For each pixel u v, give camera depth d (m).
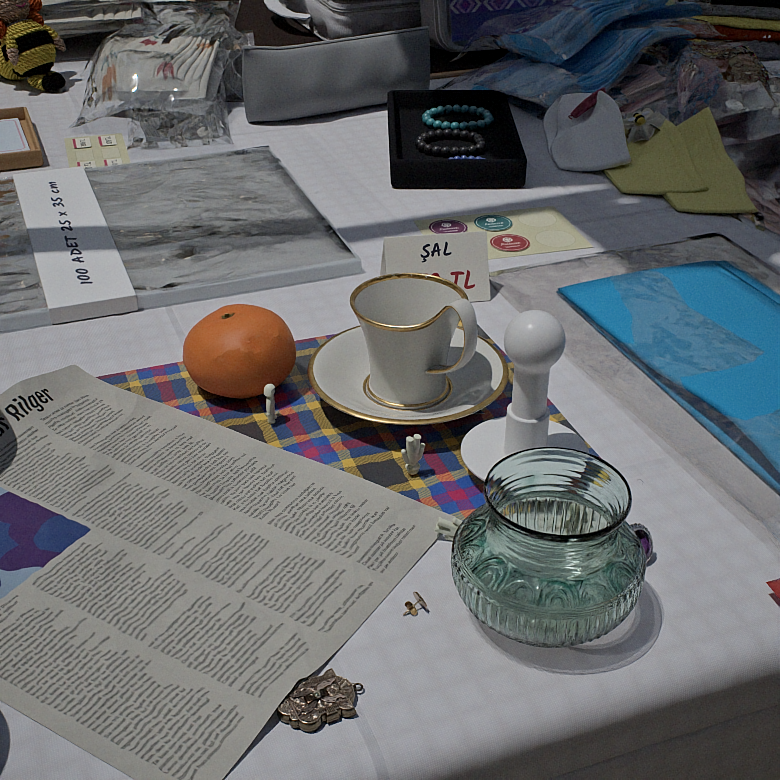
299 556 0.569
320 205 0.953
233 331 0.668
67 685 0.498
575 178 1.008
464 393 0.682
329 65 1.123
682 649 0.518
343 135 1.100
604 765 0.514
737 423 0.642
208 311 0.793
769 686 0.530
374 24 1.303
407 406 0.671
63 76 1.252
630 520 0.598
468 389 0.684
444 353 0.664
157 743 0.471
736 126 1.084
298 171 1.018
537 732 0.486
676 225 0.921
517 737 0.483
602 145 1.019
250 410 0.683
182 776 0.457
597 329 0.769
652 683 0.505
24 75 1.204
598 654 0.515
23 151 1.010
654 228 0.916
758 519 0.599
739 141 1.041
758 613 0.539
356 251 0.877
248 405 0.688
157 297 0.793
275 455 0.642
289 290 0.821
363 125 1.125
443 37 1.260
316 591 0.549
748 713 0.535
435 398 0.677
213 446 0.650
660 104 1.152
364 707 0.488
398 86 1.158
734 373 0.691
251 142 1.081
